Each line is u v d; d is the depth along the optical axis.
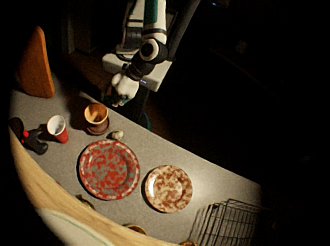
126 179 0.511
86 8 1.323
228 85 1.766
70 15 1.339
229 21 3.150
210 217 0.534
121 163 0.541
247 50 1.969
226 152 1.927
